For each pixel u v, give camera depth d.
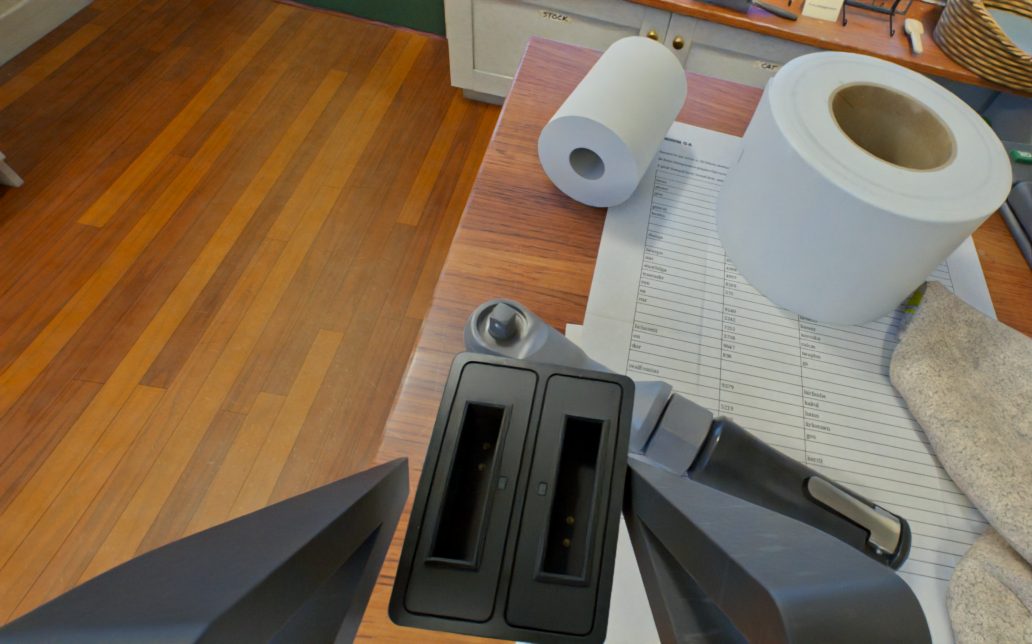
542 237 0.381
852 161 0.312
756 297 0.384
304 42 1.865
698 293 0.377
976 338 0.373
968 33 1.484
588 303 0.357
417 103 1.796
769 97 0.336
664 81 0.395
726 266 0.395
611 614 0.260
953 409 0.322
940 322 0.367
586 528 0.130
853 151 0.317
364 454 1.166
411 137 1.706
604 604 0.115
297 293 1.345
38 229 1.319
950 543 0.310
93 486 1.049
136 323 1.234
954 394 0.328
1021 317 0.421
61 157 1.440
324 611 0.099
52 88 1.560
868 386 0.359
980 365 0.361
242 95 1.678
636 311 0.360
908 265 0.331
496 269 0.359
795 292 0.367
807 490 0.279
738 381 0.344
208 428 1.139
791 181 0.323
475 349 0.290
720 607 0.085
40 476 1.045
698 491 0.112
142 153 1.493
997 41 1.445
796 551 0.083
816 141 0.317
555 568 0.126
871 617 0.070
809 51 1.543
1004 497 0.292
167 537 1.024
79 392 1.136
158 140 1.527
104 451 1.084
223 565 0.073
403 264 1.446
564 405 0.132
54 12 1.678
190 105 1.618
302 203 1.496
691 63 1.617
